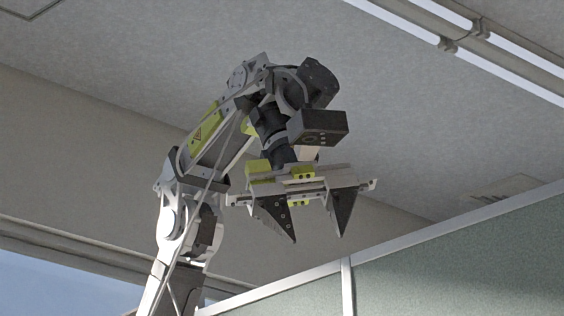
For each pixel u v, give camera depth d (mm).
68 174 5231
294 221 6041
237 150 2086
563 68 5315
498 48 5105
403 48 5176
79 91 5397
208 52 5151
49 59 5159
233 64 5242
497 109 5668
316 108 1920
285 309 2764
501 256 2426
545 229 2376
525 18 5008
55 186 5169
